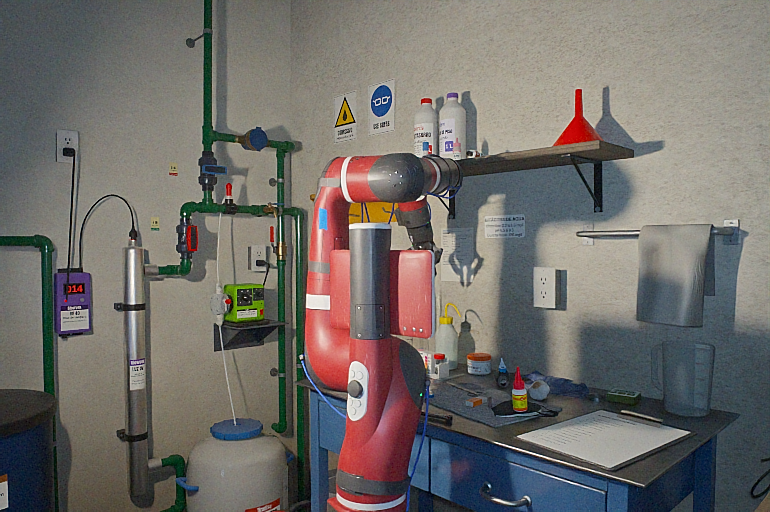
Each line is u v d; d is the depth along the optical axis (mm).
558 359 1643
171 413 2250
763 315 1261
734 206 1302
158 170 2206
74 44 1989
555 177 1643
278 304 2508
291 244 2632
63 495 1976
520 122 1726
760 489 1265
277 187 2502
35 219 1914
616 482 968
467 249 1879
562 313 1632
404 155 1207
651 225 1373
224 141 2225
